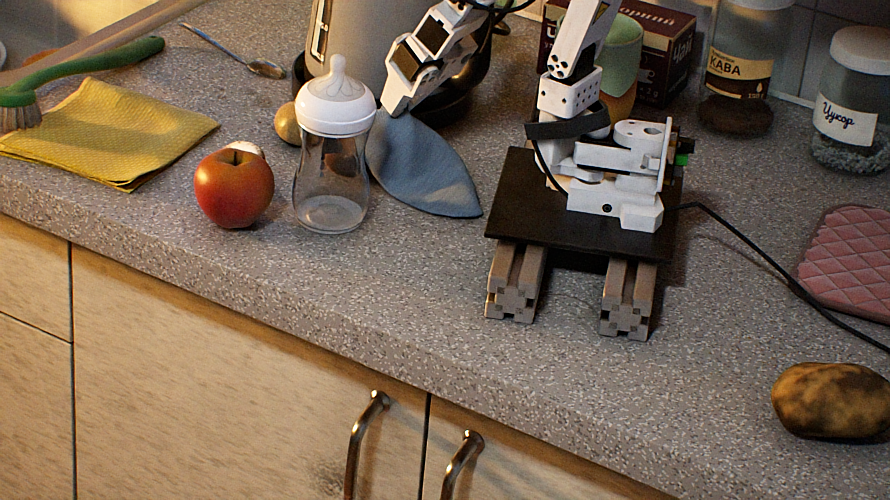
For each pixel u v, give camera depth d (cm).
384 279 165.2
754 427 151.0
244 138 184.7
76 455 193.7
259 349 172.9
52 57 195.5
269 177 168.0
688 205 168.3
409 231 172.3
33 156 177.5
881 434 151.5
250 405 176.5
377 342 159.3
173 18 205.9
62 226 174.0
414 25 183.7
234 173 166.2
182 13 207.1
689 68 200.1
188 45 200.8
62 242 181.0
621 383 154.7
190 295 174.8
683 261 171.4
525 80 199.7
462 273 167.0
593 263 170.0
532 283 158.9
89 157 177.7
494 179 181.5
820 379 148.4
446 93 189.3
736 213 179.4
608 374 155.7
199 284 167.7
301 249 168.4
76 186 174.6
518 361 156.3
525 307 160.2
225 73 196.0
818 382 148.2
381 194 177.6
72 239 174.0
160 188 175.5
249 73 196.4
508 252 162.6
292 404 173.5
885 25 191.4
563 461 159.3
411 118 177.7
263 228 170.9
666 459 148.3
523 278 159.3
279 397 174.0
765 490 144.5
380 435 169.2
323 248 168.8
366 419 165.5
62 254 181.7
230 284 165.7
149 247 169.1
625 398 153.0
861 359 160.3
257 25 206.1
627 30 188.6
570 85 164.9
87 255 179.9
